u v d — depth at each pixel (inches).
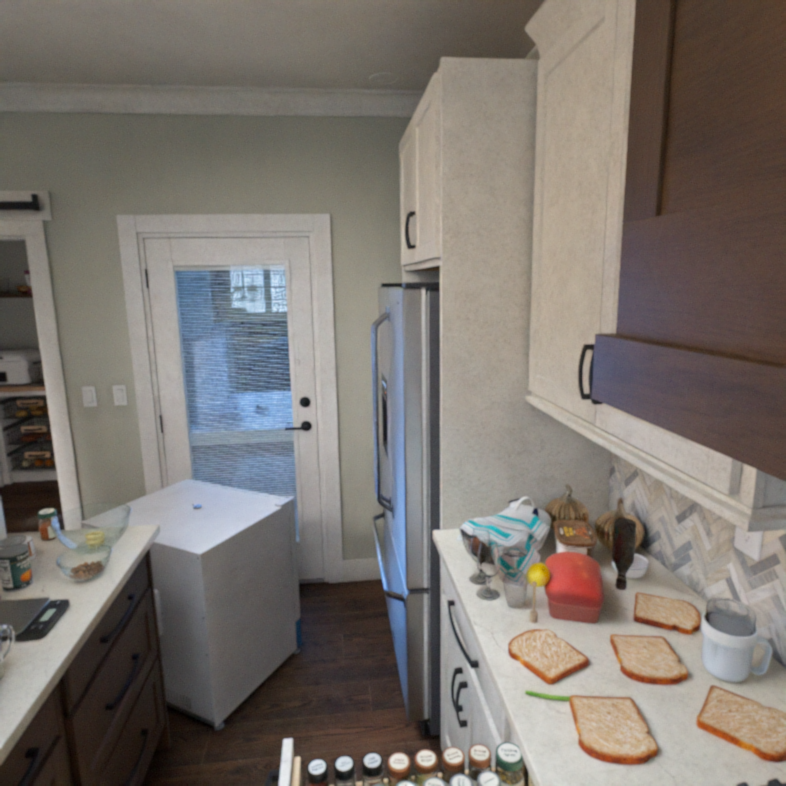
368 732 88.25
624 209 31.24
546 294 67.70
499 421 75.54
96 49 90.32
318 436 126.38
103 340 117.36
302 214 116.38
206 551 83.92
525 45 91.70
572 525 69.78
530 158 69.50
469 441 75.60
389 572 106.65
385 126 115.63
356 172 116.68
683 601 58.12
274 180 115.20
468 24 83.89
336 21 82.19
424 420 76.38
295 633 106.54
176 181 113.17
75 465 121.28
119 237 113.30
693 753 40.22
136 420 121.21
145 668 76.33
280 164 114.75
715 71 24.06
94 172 111.20
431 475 77.82
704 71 24.75
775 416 20.10
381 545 133.08
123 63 96.12
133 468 123.09
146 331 117.41
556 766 39.35
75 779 56.65
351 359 123.93
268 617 98.66
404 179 100.14
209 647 85.93
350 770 42.76
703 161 25.04
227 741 86.99
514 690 46.74
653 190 28.41
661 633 53.91
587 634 53.96
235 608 90.67
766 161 21.47
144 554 74.12
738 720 42.36
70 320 115.89
